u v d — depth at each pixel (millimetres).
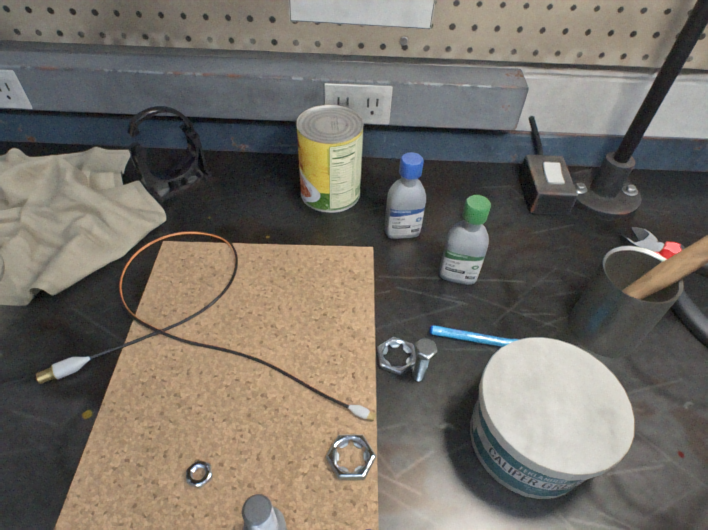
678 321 507
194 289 517
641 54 566
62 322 491
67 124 664
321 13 547
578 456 336
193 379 448
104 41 583
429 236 582
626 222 606
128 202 599
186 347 470
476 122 608
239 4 545
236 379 448
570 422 352
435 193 635
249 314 497
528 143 654
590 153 662
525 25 548
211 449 406
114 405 429
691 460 412
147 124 659
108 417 422
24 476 392
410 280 536
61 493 385
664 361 475
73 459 402
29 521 371
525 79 589
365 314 500
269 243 569
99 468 394
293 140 667
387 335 488
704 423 434
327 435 416
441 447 415
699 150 651
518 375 376
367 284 526
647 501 390
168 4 548
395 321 500
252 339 477
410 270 546
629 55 568
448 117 604
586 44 560
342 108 579
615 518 381
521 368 380
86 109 618
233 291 516
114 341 477
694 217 614
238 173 654
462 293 526
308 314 498
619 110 641
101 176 618
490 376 375
